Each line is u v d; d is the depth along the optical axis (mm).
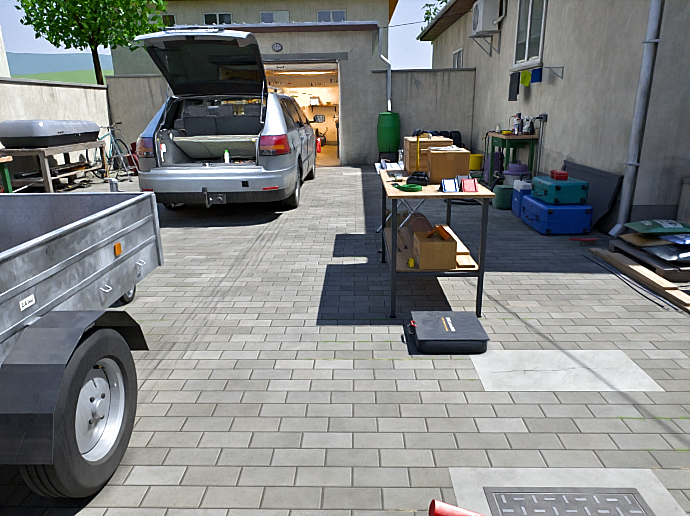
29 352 1469
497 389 2272
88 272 1957
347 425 2037
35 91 8284
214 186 5392
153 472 1793
